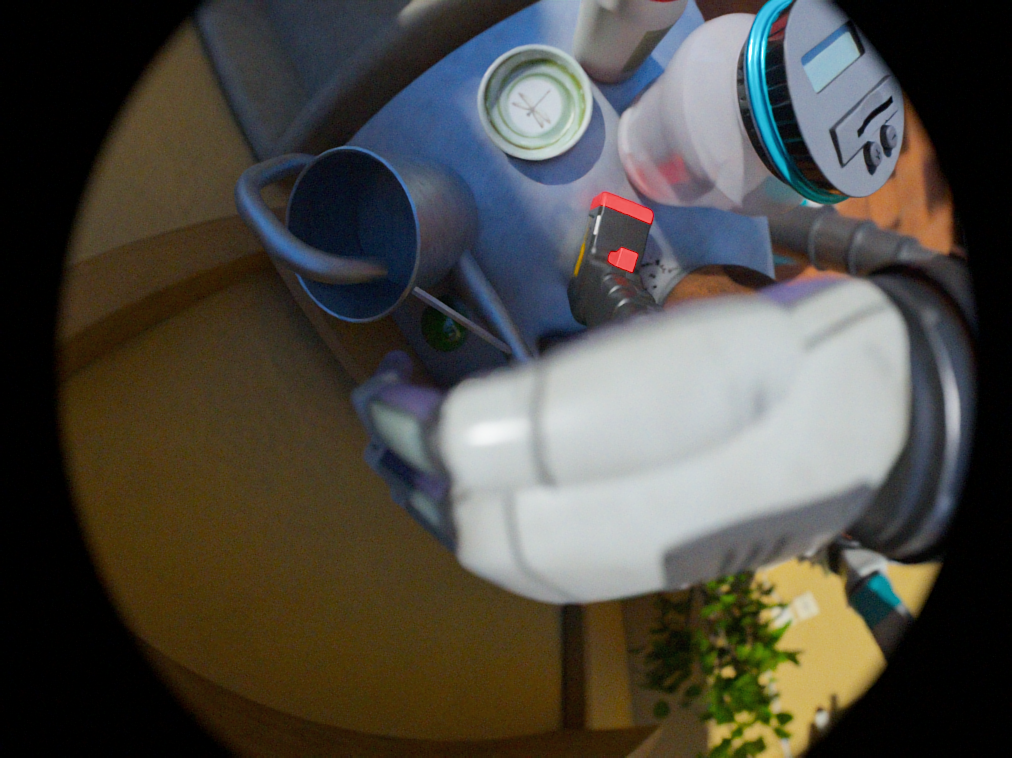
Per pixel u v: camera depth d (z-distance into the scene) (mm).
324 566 188
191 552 99
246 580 125
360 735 109
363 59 178
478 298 220
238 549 131
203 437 137
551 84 178
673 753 441
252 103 192
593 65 157
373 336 268
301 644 134
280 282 245
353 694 141
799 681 395
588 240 215
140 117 84
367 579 219
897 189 572
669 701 605
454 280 230
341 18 232
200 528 112
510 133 201
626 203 192
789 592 648
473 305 223
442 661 236
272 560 151
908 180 520
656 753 467
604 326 152
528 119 196
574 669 412
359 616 191
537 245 258
